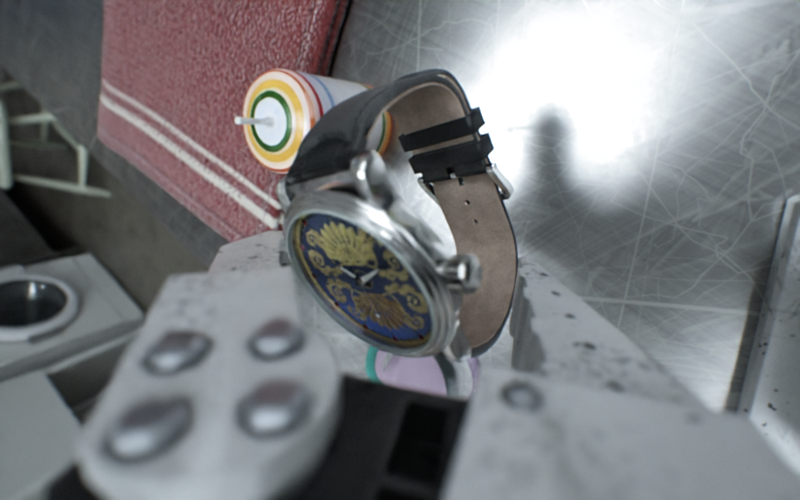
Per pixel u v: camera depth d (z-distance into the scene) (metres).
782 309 0.125
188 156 0.268
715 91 0.130
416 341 0.087
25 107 2.532
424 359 0.192
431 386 0.190
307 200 0.076
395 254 0.068
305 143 0.083
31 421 1.621
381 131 0.186
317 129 0.082
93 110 0.338
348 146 0.073
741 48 0.125
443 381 0.195
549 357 0.059
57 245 2.737
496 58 0.163
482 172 0.104
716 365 0.146
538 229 0.169
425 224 0.072
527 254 0.173
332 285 0.094
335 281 0.093
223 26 0.226
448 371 0.207
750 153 0.129
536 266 0.097
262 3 0.208
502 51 0.161
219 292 0.053
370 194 0.068
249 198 0.243
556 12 0.148
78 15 0.319
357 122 0.074
